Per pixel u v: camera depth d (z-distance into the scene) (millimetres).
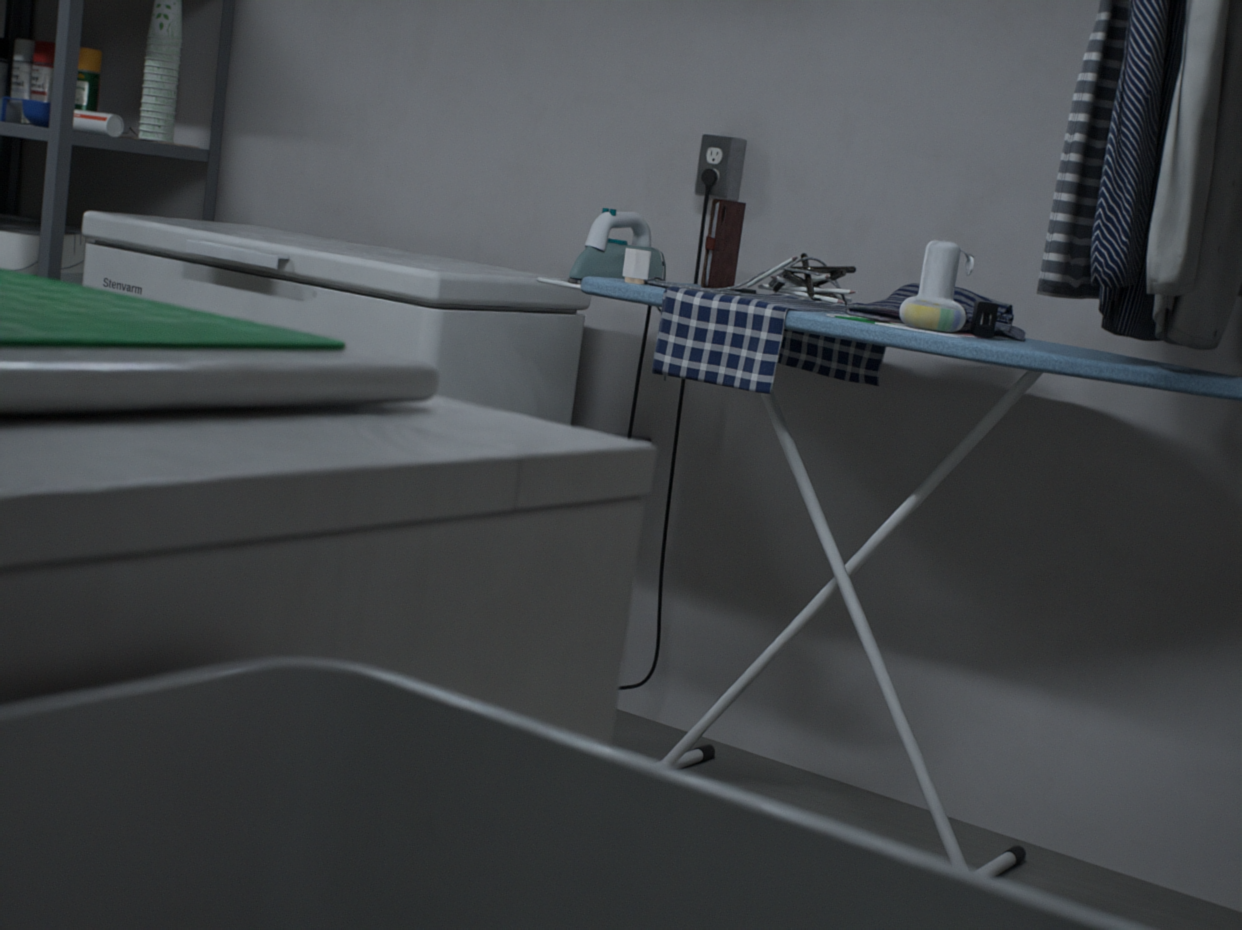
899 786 3272
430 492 636
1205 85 2374
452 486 645
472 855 530
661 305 2925
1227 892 2948
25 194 4558
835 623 3327
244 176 4118
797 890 470
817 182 3294
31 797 478
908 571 3237
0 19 4572
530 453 685
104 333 687
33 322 692
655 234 3498
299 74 4003
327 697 555
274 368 690
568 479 706
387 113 3865
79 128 4034
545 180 3639
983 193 3114
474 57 3723
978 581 3162
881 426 3250
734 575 3443
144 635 536
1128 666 3019
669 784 492
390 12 3843
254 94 4084
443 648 660
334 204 3967
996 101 3091
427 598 647
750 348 2826
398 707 546
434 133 3795
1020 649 3125
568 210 3612
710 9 3399
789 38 3309
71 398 610
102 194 4394
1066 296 2567
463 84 3743
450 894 534
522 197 3675
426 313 3092
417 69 3811
